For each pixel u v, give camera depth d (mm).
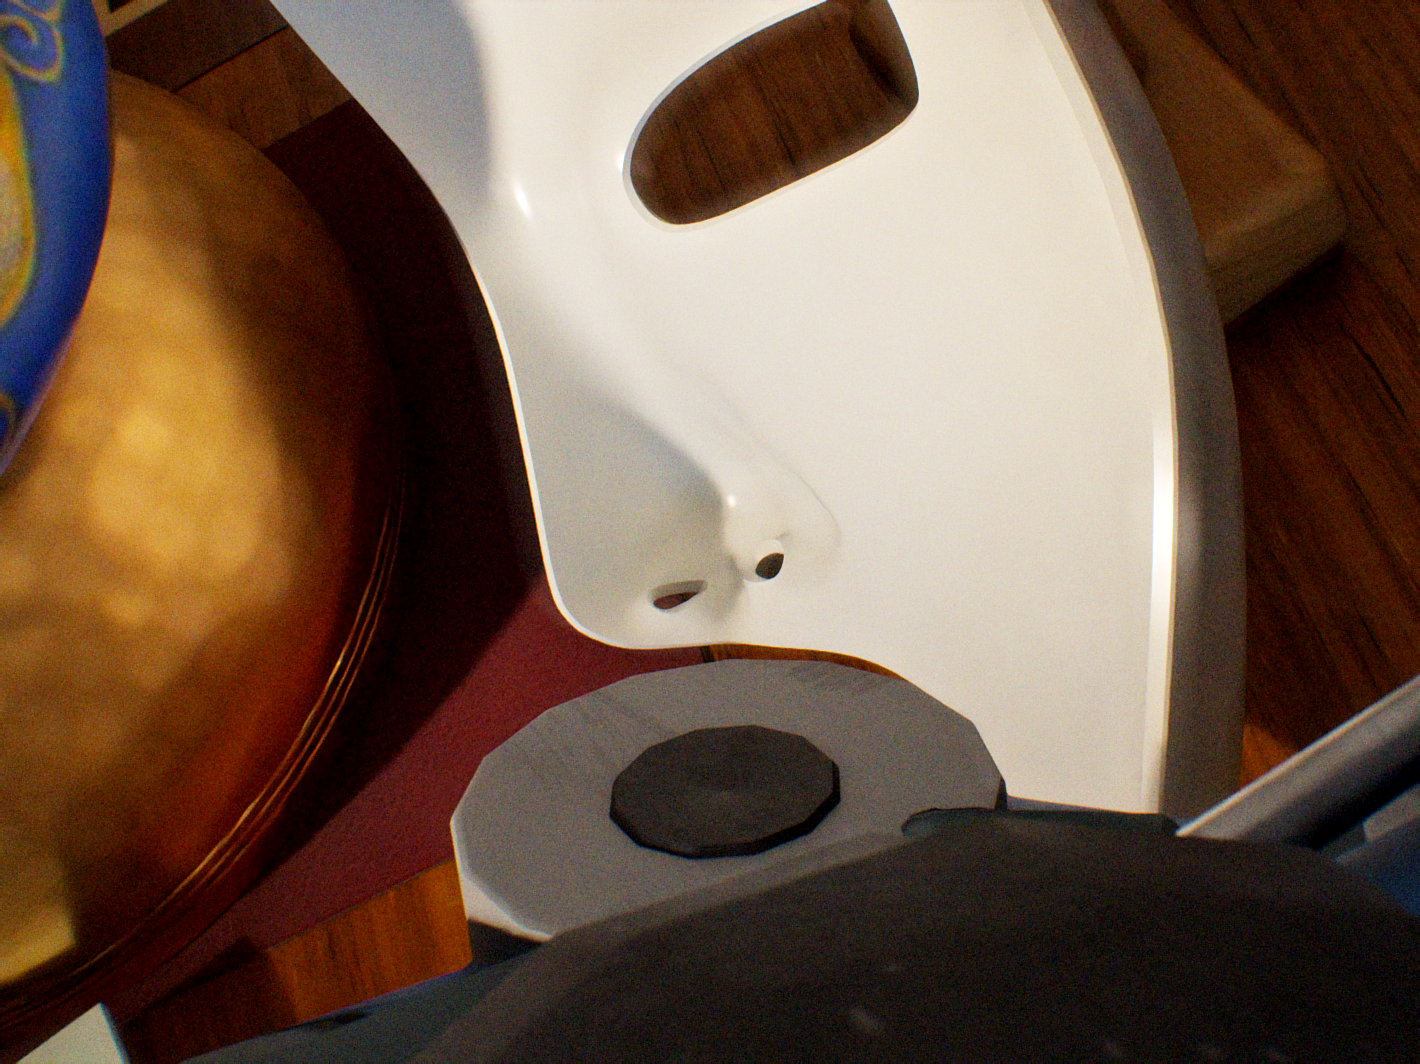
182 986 287
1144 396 218
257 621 274
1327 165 271
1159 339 162
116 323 272
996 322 240
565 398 279
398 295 334
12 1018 281
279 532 277
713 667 125
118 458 266
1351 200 286
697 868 109
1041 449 239
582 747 119
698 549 291
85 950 275
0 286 239
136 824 268
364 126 355
